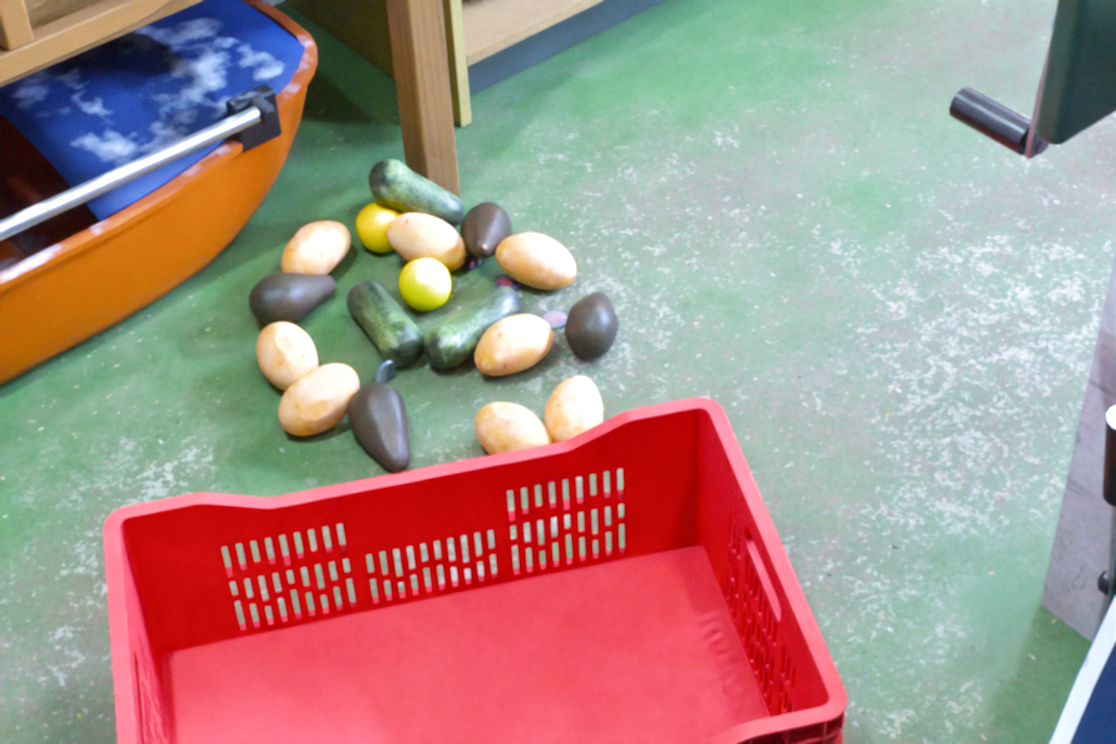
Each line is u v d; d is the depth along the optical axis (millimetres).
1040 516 1983
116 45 2359
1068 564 1830
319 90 2624
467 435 2107
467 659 1855
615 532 1913
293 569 1841
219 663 1864
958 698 1815
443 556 1878
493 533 1874
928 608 1898
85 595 1957
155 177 2180
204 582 1825
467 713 1807
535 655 1855
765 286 2276
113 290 2200
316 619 1897
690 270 2304
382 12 2569
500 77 2616
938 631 1876
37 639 1916
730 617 1880
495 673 1841
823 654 1594
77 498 2060
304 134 2548
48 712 1847
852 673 1841
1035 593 1907
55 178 2459
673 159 2472
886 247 2321
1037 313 2219
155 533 1766
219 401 2165
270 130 2245
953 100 1449
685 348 2199
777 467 2051
